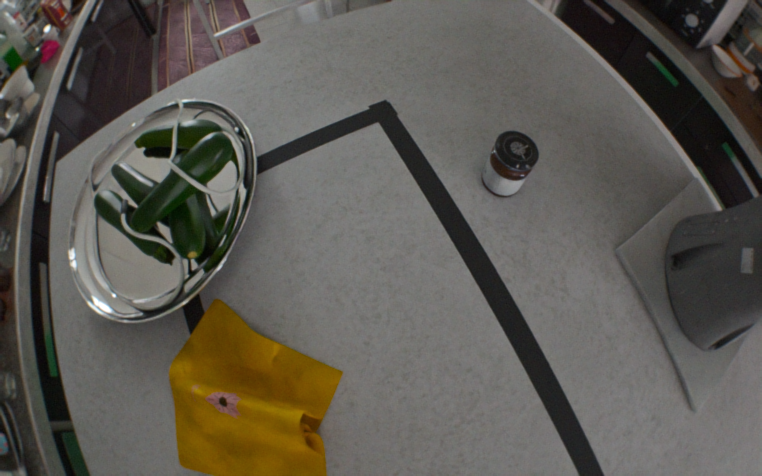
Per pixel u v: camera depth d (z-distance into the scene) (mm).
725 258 292
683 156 504
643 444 310
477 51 584
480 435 337
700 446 290
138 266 415
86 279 393
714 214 350
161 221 444
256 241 433
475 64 568
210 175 390
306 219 445
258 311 396
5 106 688
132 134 502
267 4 2130
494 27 622
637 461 301
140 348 369
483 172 452
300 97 534
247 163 471
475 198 457
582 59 594
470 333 386
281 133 503
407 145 491
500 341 382
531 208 451
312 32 611
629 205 455
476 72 559
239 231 408
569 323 387
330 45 590
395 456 329
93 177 464
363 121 510
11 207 444
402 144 492
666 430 313
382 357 376
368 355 377
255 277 413
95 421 316
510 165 384
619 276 410
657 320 371
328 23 623
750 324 267
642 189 467
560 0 983
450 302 402
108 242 430
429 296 405
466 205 453
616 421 330
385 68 560
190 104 512
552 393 353
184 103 510
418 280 413
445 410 351
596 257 422
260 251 427
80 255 409
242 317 393
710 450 283
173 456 312
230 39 1948
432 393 359
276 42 602
